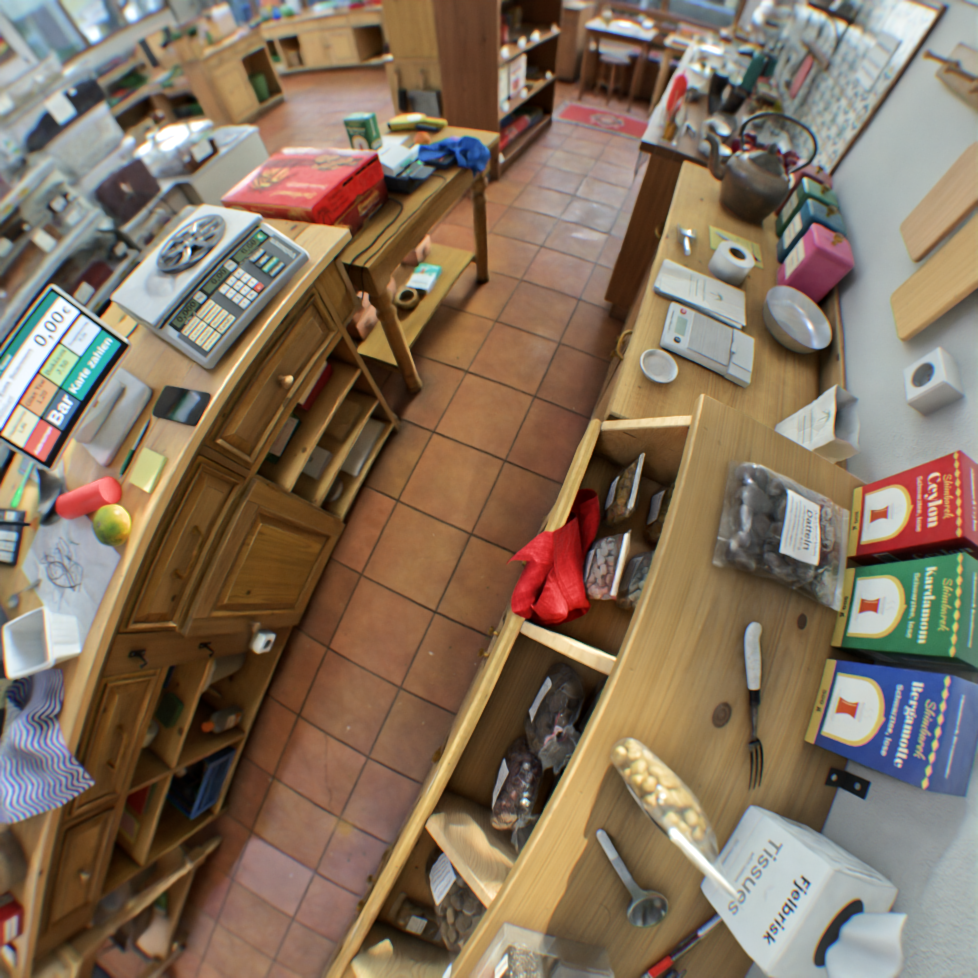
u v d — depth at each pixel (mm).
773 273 704
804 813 268
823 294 616
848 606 320
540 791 509
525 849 287
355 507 1485
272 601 1049
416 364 1670
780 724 302
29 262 992
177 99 2519
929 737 167
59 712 425
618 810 288
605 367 1650
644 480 656
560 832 284
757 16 1026
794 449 392
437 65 1471
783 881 186
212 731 1019
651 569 370
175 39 1853
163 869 853
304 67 3149
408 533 1452
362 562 1422
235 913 945
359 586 1395
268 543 940
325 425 1046
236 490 768
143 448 577
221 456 694
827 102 696
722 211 772
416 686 1286
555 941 242
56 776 384
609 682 336
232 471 748
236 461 745
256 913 955
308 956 899
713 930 233
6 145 1751
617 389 608
